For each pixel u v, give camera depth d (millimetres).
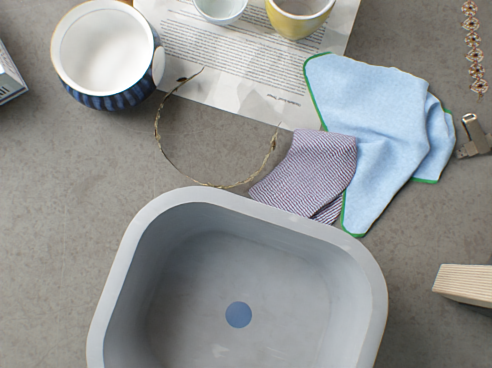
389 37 808
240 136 790
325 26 810
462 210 774
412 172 771
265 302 755
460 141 787
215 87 799
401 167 776
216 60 804
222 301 756
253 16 813
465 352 749
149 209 657
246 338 749
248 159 786
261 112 793
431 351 749
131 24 794
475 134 779
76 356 751
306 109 794
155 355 745
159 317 753
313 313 753
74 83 723
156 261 729
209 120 793
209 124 793
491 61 803
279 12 701
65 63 782
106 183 782
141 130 792
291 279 759
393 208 775
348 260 662
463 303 741
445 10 813
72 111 796
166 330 751
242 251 765
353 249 649
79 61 796
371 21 812
